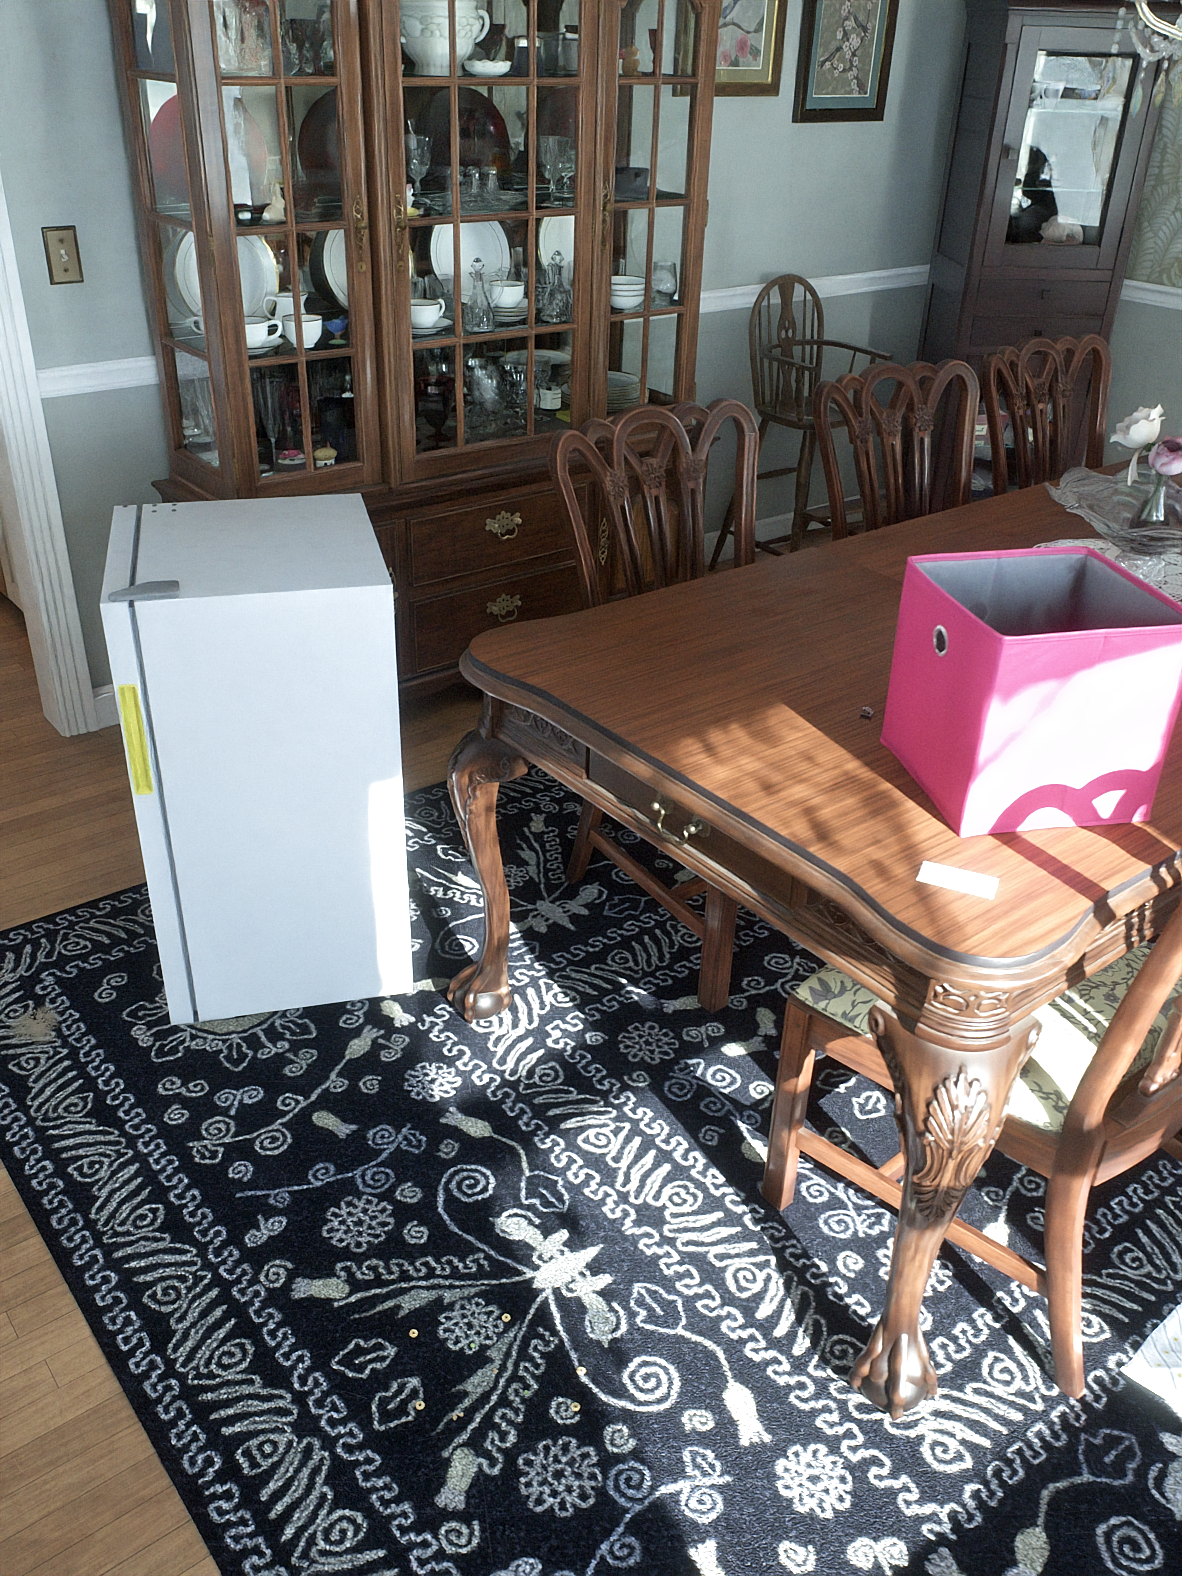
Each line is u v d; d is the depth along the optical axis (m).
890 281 4.679
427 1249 2.060
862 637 2.231
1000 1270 1.889
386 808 2.355
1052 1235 1.789
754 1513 1.712
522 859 3.016
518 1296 1.990
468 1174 2.196
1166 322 4.564
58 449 3.155
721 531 4.563
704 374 4.329
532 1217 2.121
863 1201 2.171
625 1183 2.189
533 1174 2.200
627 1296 1.996
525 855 3.031
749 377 4.460
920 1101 1.571
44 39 2.790
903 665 1.800
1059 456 3.412
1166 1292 2.032
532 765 3.394
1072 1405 1.860
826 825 1.705
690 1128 2.302
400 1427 1.801
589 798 2.021
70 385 3.103
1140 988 1.545
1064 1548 1.685
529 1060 2.439
